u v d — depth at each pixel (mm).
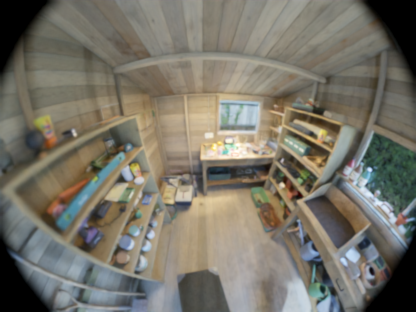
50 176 291
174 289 777
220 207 1881
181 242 1330
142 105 1468
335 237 466
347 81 574
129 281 688
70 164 431
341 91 682
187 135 2110
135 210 839
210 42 673
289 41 532
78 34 268
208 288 646
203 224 1597
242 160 1776
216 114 1939
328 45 407
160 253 1099
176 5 332
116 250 574
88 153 581
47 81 228
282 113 1647
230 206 1890
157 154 2090
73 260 292
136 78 1075
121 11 274
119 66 767
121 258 498
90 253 325
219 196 2108
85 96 540
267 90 1548
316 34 371
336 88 733
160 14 375
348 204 563
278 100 1818
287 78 1094
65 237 186
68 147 254
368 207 415
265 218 1575
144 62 780
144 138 1583
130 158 712
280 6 279
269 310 496
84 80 493
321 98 979
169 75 1146
